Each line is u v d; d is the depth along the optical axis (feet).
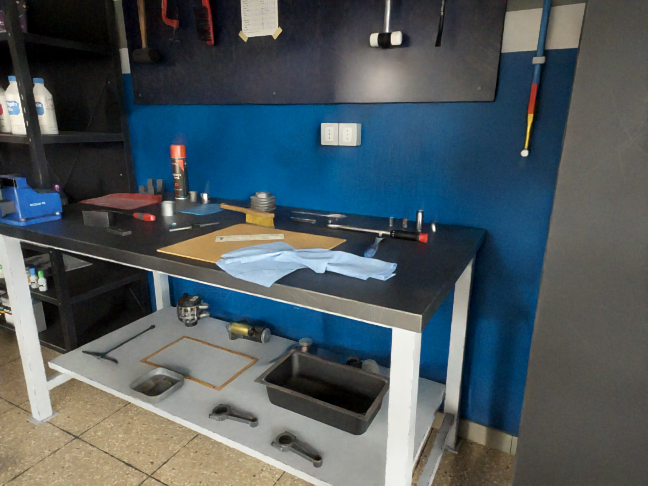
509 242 4.755
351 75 5.083
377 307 2.824
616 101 2.830
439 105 4.757
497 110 4.500
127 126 7.050
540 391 3.509
